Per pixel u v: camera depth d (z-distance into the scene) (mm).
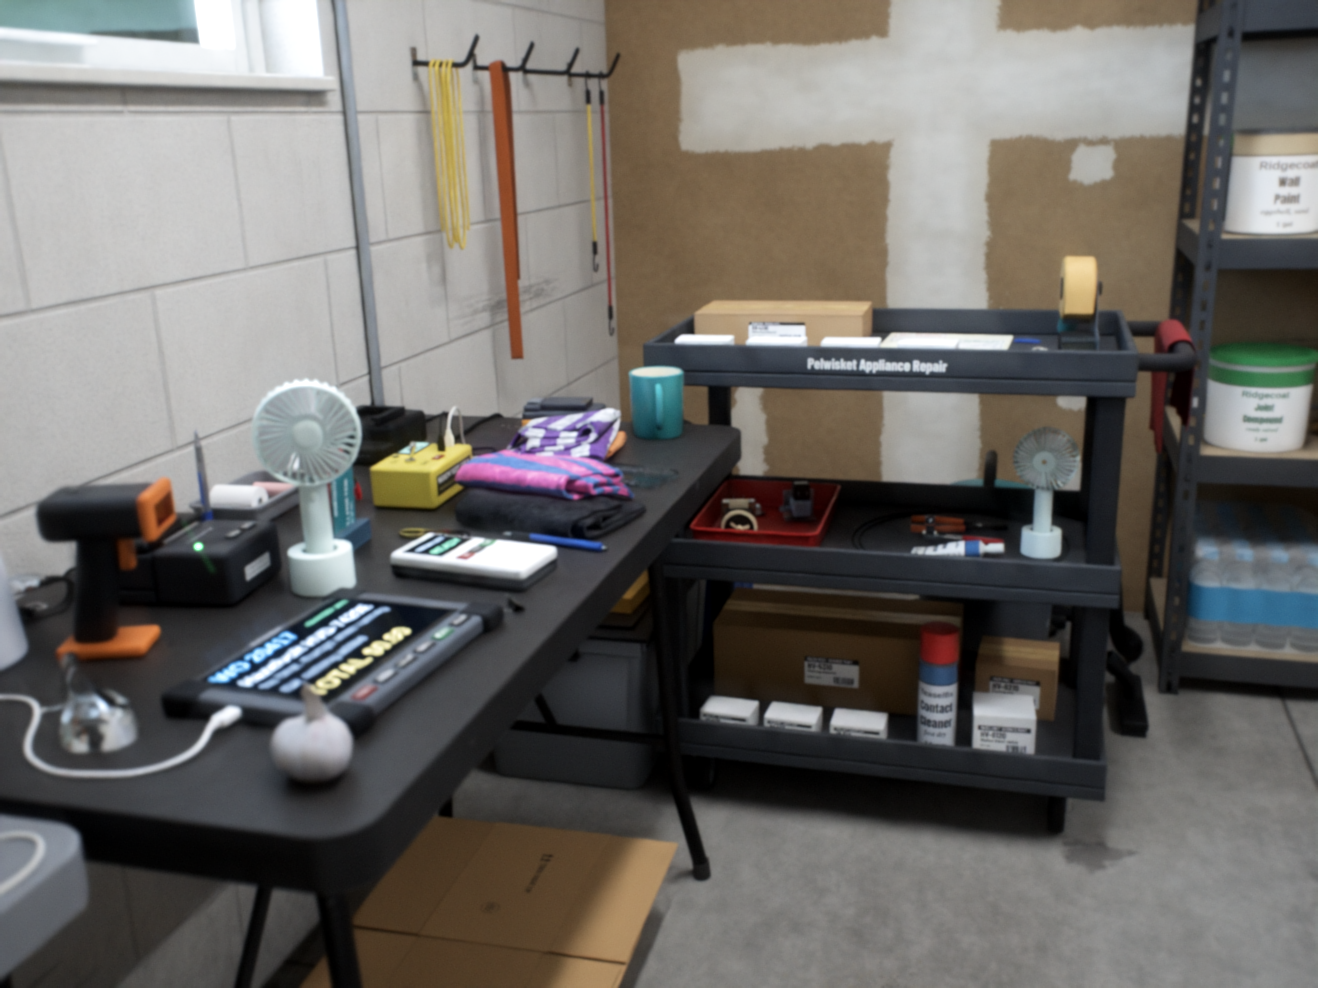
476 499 1502
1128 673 2607
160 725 1029
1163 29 2780
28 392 1378
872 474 3235
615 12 3090
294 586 1306
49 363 1405
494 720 1067
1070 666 2424
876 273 3092
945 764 2141
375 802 901
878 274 3091
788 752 2216
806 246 3120
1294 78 2739
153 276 1562
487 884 1866
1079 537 2254
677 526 1605
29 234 1369
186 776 946
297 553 1305
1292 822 2218
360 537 1452
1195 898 2014
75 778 949
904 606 2462
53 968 1462
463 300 2411
